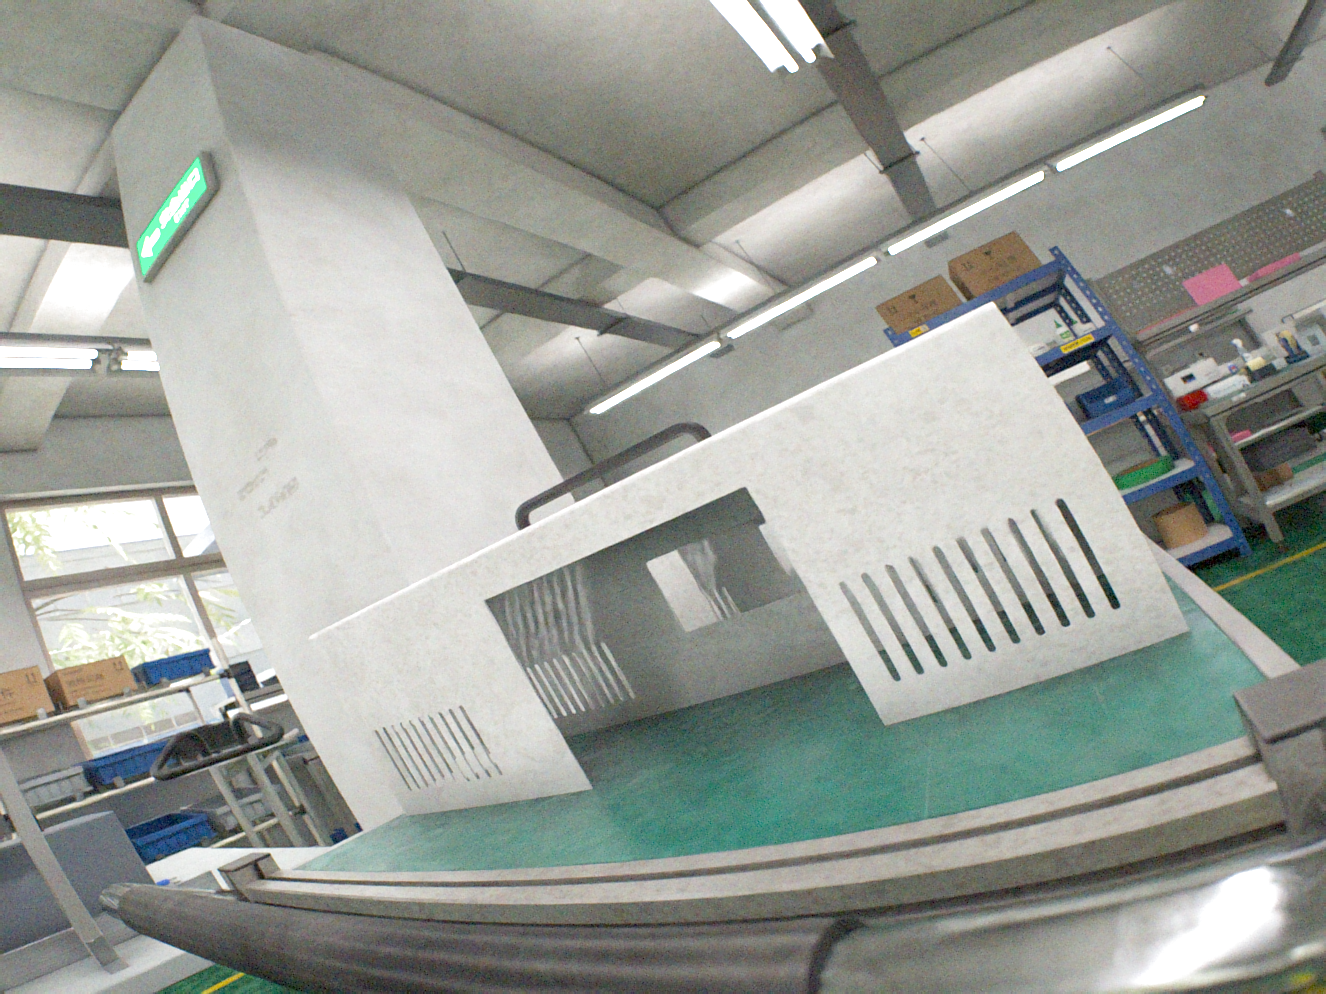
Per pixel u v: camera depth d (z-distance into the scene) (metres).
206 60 1.211
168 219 1.252
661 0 2.108
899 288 5.610
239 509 1.216
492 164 2.479
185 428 1.299
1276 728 0.106
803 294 4.386
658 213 3.777
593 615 0.567
